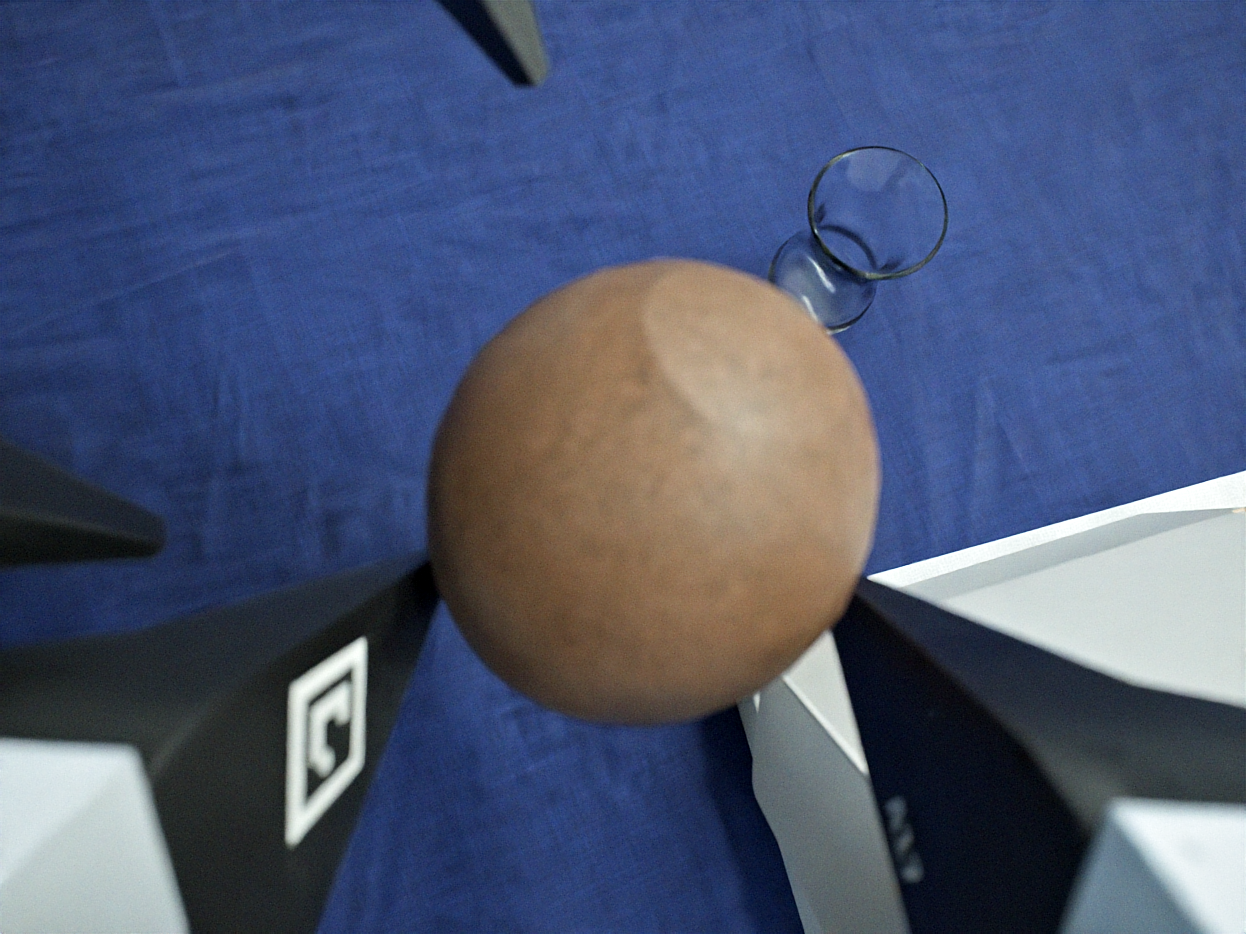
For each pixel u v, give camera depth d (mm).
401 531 352
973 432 371
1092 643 223
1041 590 276
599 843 334
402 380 363
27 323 360
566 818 335
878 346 376
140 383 357
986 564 347
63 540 66
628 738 342
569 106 389
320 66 387
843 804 195
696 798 339
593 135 387
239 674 53
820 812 207
